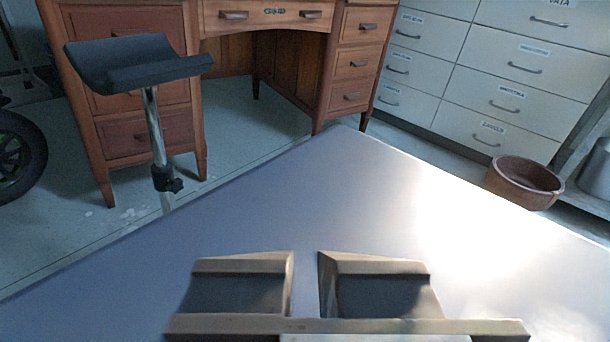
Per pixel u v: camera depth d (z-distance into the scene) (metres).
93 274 0.285
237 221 0.357
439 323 0.070
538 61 1.454
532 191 1.331
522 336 0.068
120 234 1.150
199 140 1.293
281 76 1.804
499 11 1.472
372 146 0.525
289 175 0.435
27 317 0.249
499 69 1.561
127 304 0.267
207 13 1.050
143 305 0.268
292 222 0.366
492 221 0.411
